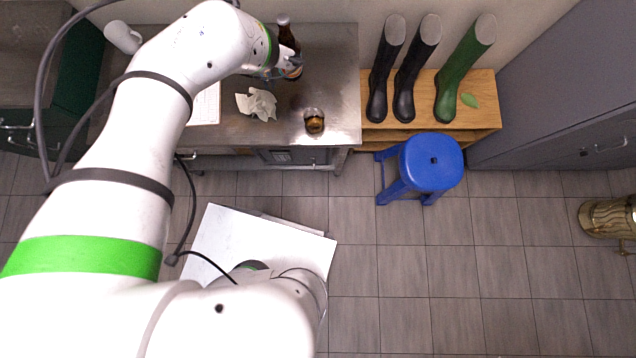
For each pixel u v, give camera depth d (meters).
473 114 1.169
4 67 0.802
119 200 0.257
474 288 1.447
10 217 1.573
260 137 0.858
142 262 0.254
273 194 1.574
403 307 1.434
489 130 1.218
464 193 1.556
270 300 0.201
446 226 1.518
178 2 0.865
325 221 1.536
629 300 1.422
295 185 1.583
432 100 1.186
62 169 1.629
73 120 0.903
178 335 0.183
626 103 0.715
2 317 0.185
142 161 0.299
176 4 0.873
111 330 0.180
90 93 0.943
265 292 0.210
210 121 0.869
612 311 1.412
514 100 1.133
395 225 1.524
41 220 0.229
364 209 1.546
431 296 1.443
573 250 1.479
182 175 1.608
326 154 1.168
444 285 1.453
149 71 0.365
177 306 0.203
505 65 1.197
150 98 0.349
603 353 1.372
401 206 1.546
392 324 1.417
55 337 0.179
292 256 0.799
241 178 1.598
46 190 0.262
